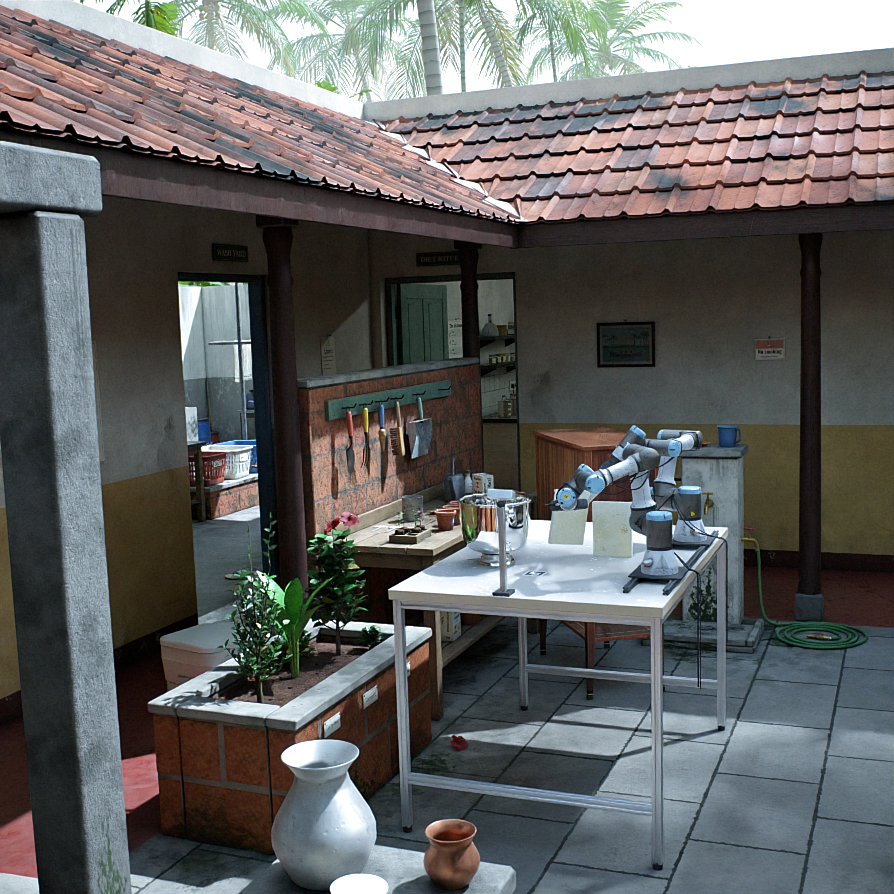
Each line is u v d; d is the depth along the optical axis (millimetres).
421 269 8634
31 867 3822
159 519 6354
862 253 7453
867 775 4354
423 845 3913
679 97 7570
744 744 4718
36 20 5197
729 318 7825
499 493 3749
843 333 7558
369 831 2032
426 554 5001
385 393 5754
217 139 4117
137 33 6100
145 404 6224
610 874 3663
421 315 9369
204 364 15089
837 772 4395
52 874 1898
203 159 3599
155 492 6317
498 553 4193
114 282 5963
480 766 4589
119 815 1946
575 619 3681
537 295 8319
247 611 4016
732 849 3801
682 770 4476
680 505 4433
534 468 8486
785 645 6075
